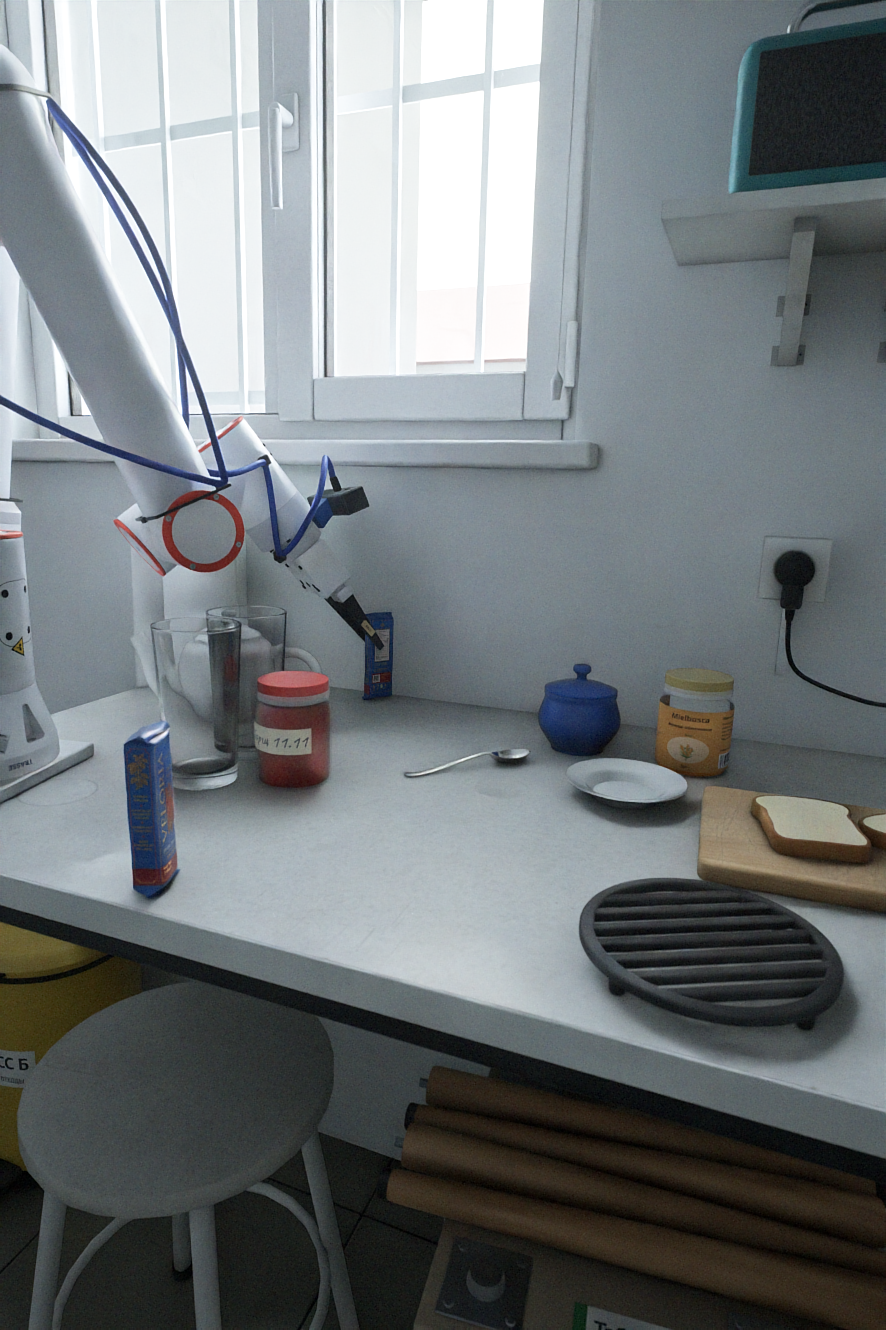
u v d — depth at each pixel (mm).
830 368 826
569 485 947
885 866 577
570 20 966
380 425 1181
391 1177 633
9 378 807
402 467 1021
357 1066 1238
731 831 630
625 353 896
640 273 875
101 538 1225
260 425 1255
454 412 1113
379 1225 1133
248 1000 908
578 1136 672
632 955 459
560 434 1087
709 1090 398
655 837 654
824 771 821
